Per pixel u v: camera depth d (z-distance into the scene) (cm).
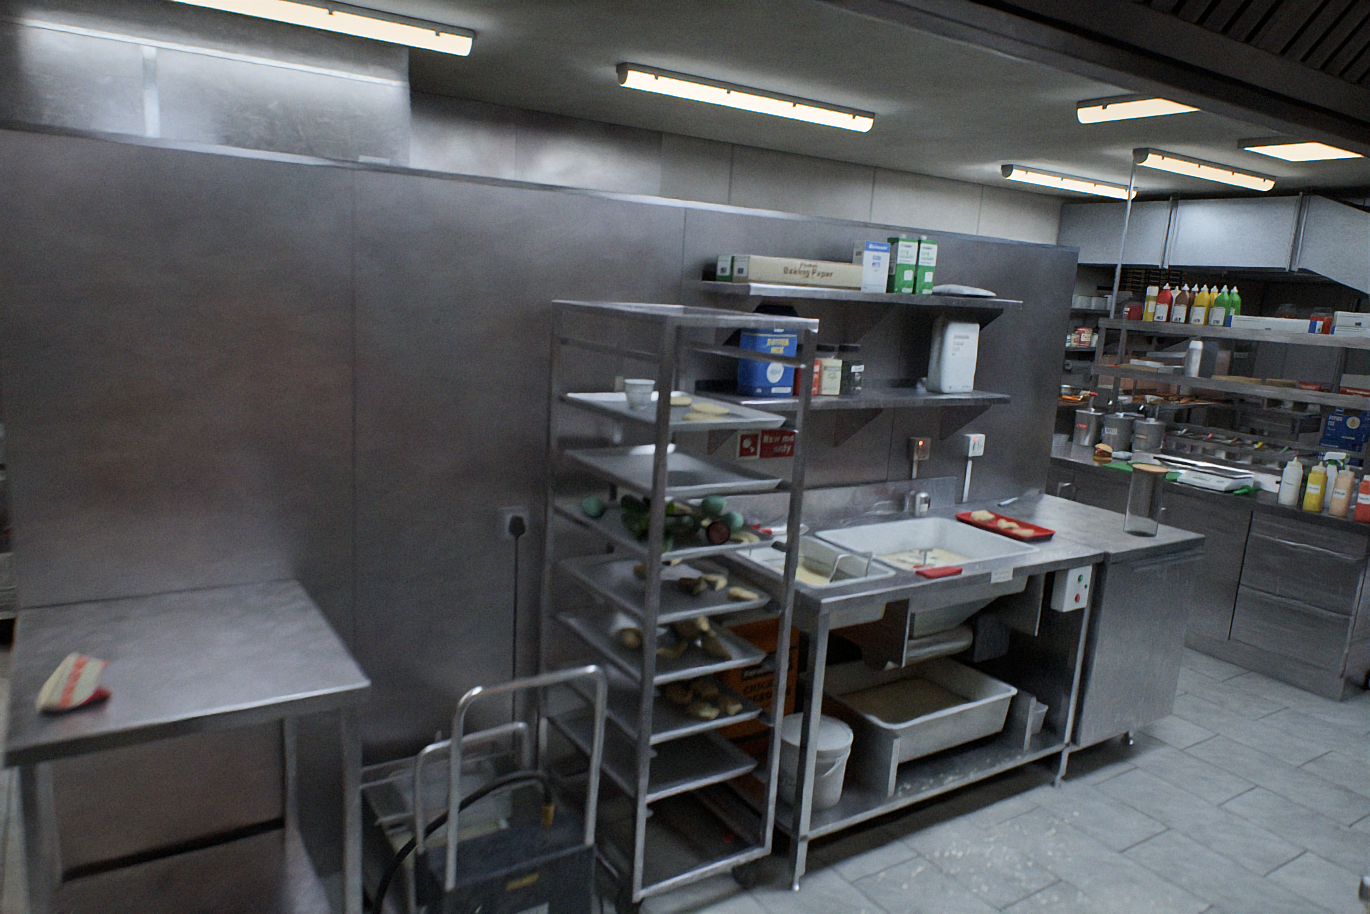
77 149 203.4
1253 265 697.1
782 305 299.9
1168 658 360.3
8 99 336.7
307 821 261.1
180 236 217.1
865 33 340.8
